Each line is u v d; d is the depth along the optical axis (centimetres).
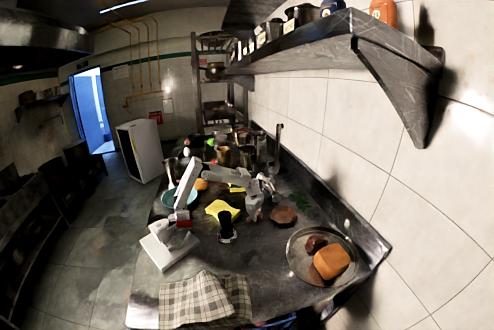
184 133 383.7
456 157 17.7
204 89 350.9
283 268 41.5
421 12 15.2
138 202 194.7
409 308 23.9
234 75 124.1
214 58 325.1
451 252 17.5
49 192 116.0
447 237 19.0
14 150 88.5
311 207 63.1
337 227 52.1
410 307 23.8
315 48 21.6
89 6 131.1
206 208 59.1
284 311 31.4
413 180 27.8
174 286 34.7
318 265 38.8
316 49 22.2
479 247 11.7
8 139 77.3
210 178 41.9
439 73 16.4
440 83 18.0
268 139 110.3
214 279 33.7
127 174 257.8
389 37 12.6
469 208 15.0
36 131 127.7
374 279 37.6
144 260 41.4
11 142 82.7
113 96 299.8
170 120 361.9
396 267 30.9
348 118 45.6
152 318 27.4
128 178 246.3
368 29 11.9
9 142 79.3
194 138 123.9
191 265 41.9
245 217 59.3
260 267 42.0
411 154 27.8
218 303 28.9
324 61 33.6
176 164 75.6
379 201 37.7
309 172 67.1
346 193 50.5
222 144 97.8
